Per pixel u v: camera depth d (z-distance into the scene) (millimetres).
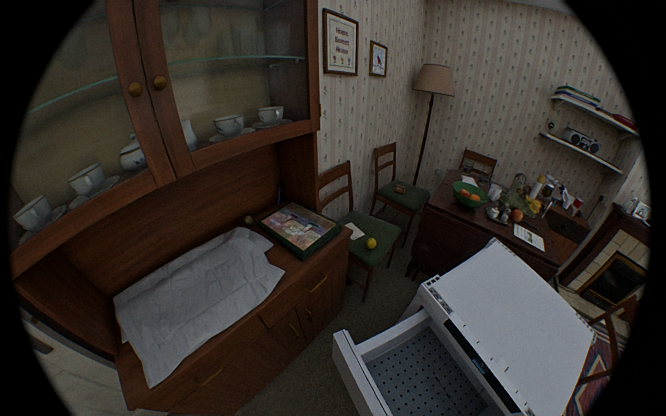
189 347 389
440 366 564
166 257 597
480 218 930
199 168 376
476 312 446
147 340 373
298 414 765
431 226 1080
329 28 700
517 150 1391
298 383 907
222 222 752
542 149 1202
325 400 832
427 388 508
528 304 430
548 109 1002
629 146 485
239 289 544
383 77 1198
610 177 721
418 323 555
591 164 876
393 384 536
